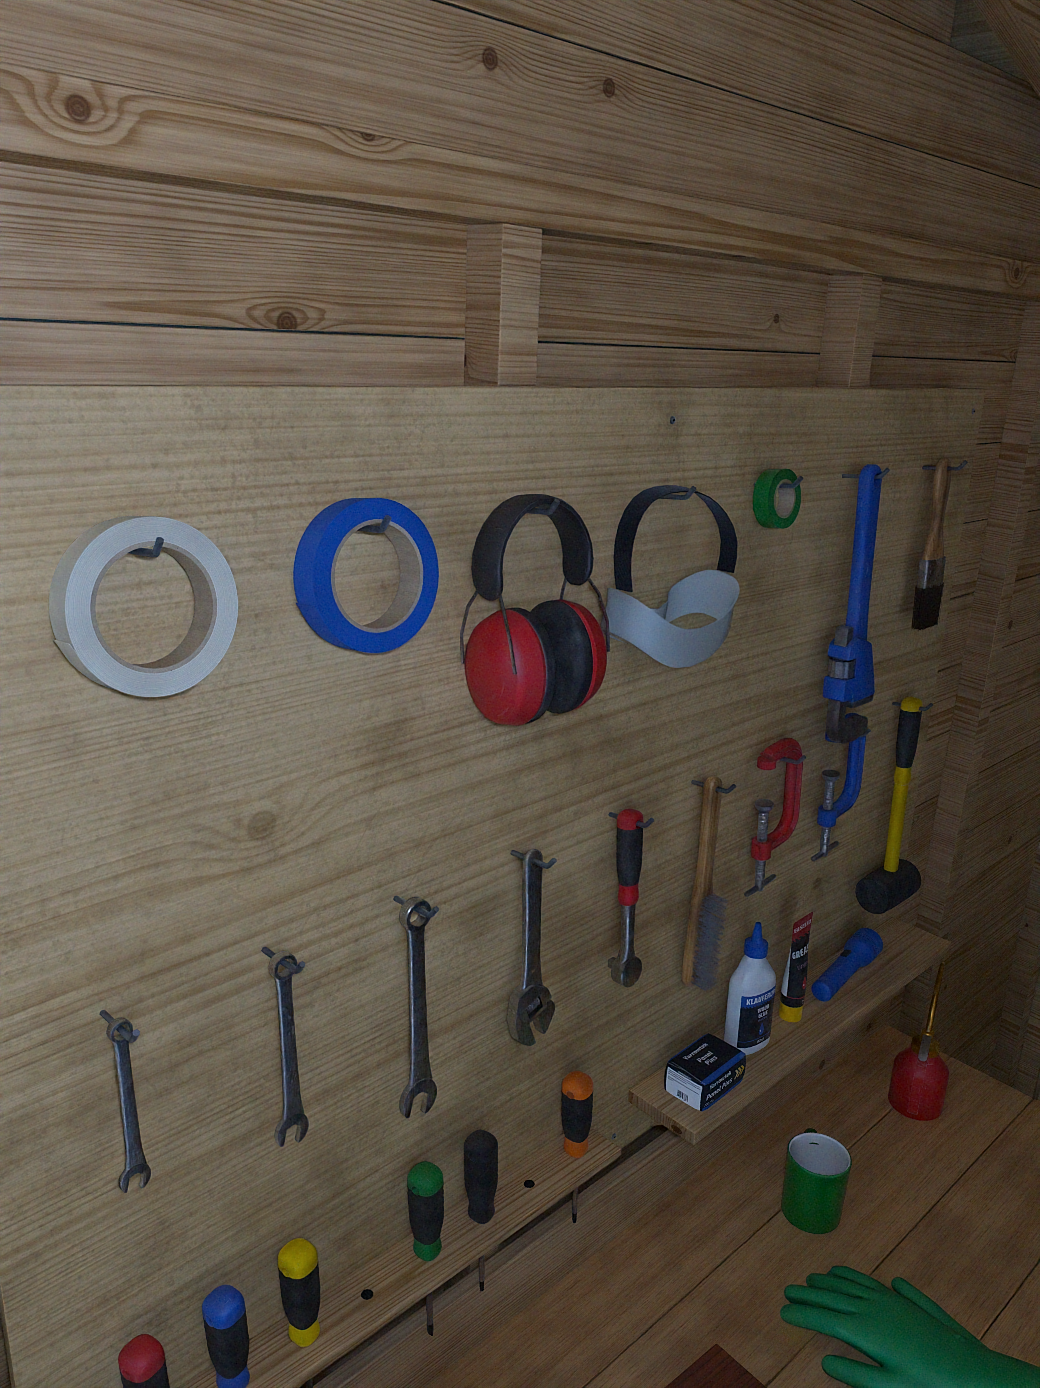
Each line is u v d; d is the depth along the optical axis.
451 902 0.988
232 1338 0.870
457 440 0.854
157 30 0.680
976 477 1.662
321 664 0.818
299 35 0.744
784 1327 1.235
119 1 0.661
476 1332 1.186
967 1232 1.381
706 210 1.012
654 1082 1.302
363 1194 1.007
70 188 0.669
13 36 0.627
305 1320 0.928
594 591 1.015
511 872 1.036
